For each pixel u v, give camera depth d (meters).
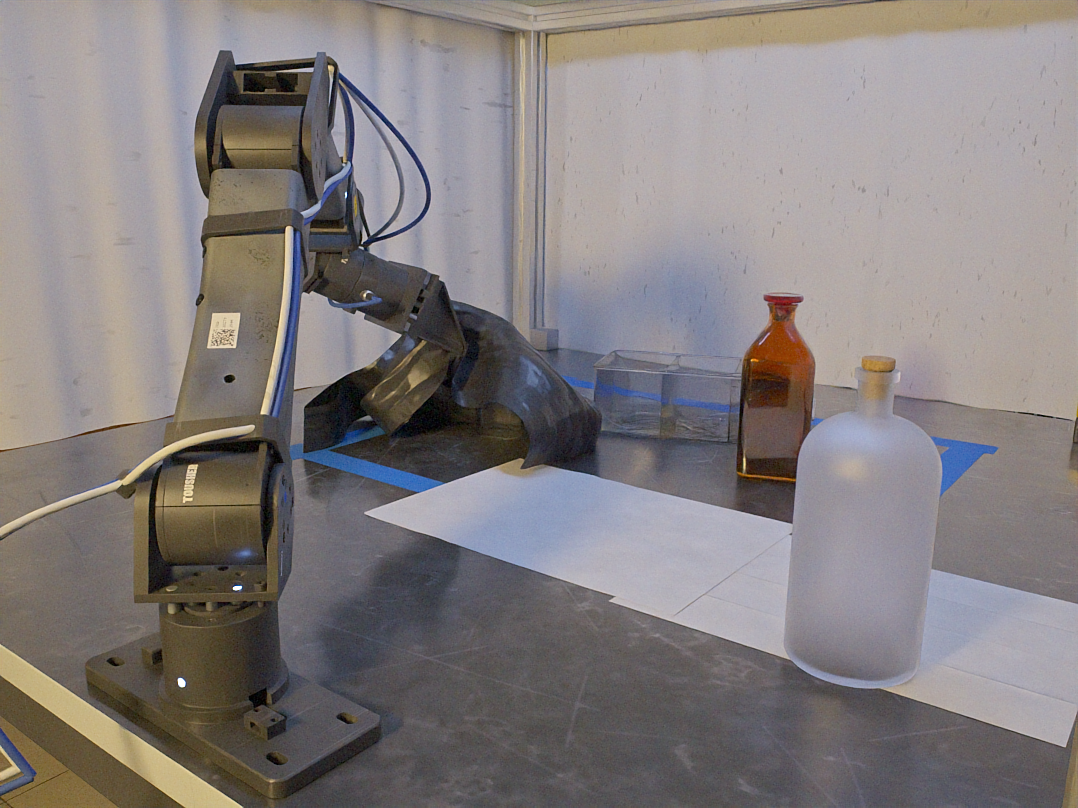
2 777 0.449
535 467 0.994
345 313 1.407
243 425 0.509
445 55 1.498
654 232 1.568
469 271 1.631
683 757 0.493
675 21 1.477
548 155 1.672
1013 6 1.192
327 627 0.632
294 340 0.587
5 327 1.013
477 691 0.555
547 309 1.732
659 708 0.539
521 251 1.691
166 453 0.492
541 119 1.642
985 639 0.624
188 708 0.501
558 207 1.676
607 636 0.625
